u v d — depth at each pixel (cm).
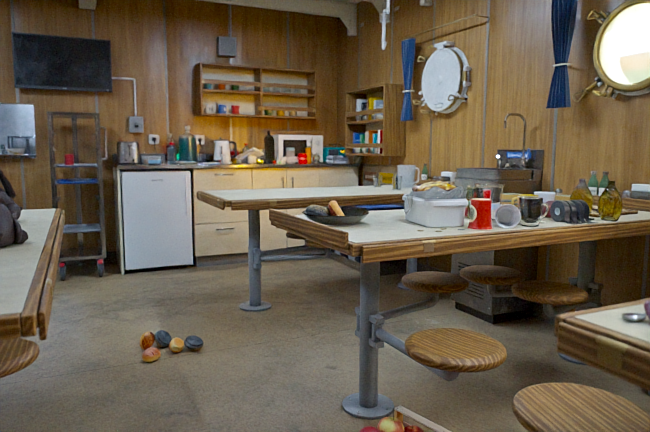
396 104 440.3
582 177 293.2
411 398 221.2
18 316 90.2
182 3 484.9
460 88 374.5
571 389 130.2
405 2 439.3
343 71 545.4
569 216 208.3
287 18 528.7
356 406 211.5
